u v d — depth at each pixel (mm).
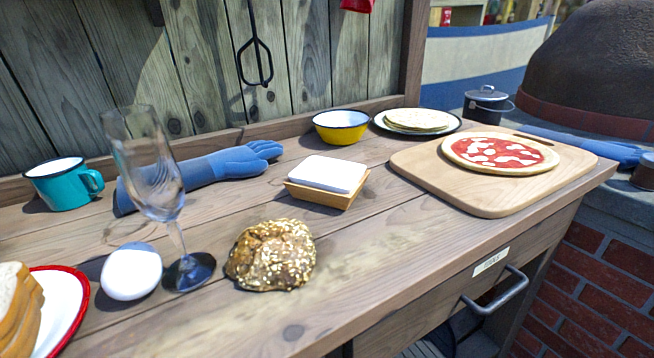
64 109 531
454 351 825
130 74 558
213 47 609
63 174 471
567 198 480
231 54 632
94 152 581
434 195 482
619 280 656
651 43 766
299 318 295
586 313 737
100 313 312
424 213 440
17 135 513
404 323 387
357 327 303
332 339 288
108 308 317
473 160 533
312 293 321
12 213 498
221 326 291
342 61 776
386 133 750
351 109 758
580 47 896
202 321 297
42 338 288
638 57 779
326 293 320
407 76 873
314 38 712
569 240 725
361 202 475
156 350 273
